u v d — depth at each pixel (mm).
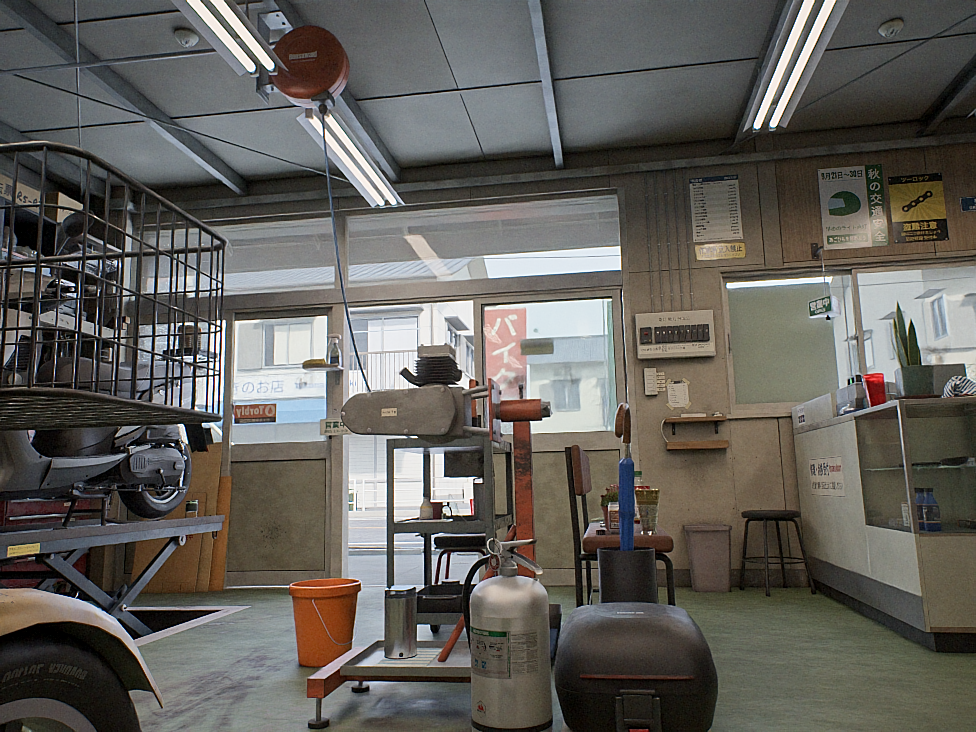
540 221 5974
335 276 5162
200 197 5387
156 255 730
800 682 2360
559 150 4719
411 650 2218
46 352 5047
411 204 5136
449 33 3648
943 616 2737
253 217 5312
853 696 2202
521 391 2260
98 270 908
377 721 2061
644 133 4746
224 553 4907
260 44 2998
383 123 4530
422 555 6921
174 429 3886
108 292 5222
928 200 4607
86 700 813
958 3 3542
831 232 4666
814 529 4150
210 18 2779
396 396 2214
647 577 2223
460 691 2336
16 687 720
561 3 3444
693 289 4745
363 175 4538
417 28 3604
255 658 2873
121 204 5300
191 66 3887
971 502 3269
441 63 3904
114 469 3569
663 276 4786
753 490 4511
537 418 2225
